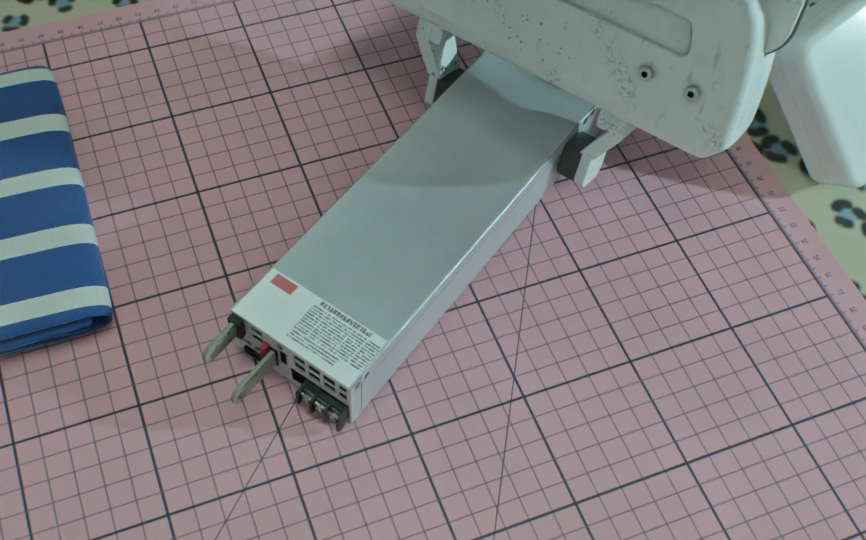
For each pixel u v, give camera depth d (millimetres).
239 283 475
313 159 517
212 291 472
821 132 493
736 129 440
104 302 451
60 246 463
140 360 451
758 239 501
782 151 536
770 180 522
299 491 422
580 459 435
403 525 416
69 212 474
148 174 508
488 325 469
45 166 487
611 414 447
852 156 495
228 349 456
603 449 438
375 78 549
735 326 474
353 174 513
